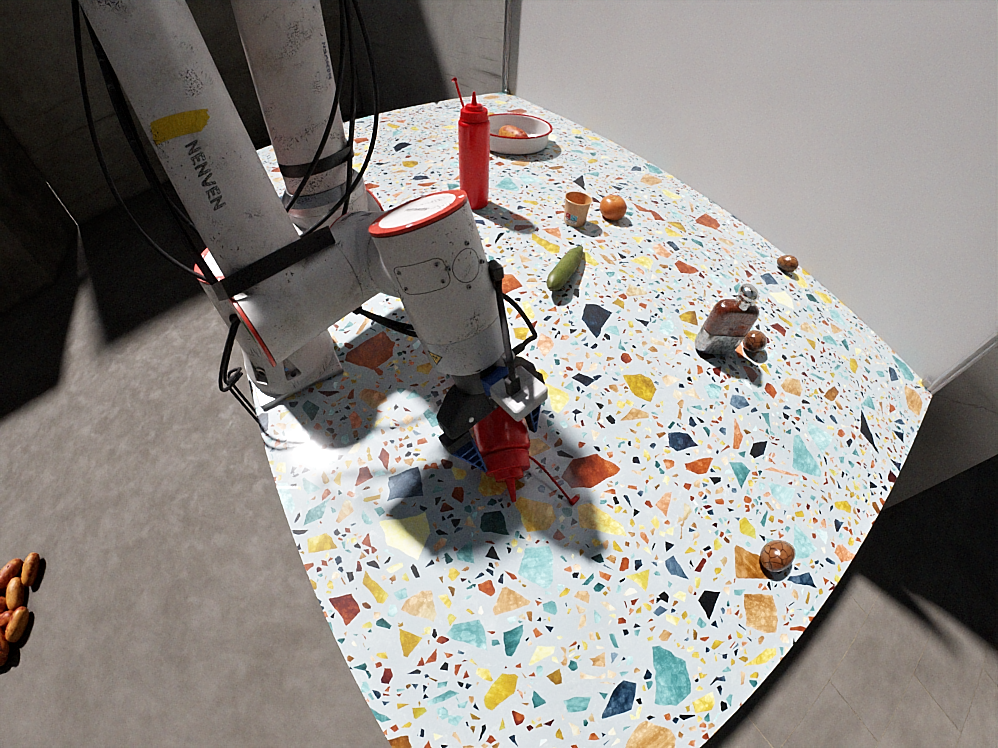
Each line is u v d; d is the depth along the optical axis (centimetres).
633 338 64.1
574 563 43.6
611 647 37.7
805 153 66.7
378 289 33.6
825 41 49.9
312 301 30.9
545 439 53.1
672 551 44.1
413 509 47.0
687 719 32.3
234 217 25.2
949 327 52.9
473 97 66.2
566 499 48.2
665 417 55.4
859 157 56.6
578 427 54.2
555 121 125.3
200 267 29.1
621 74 98.1
